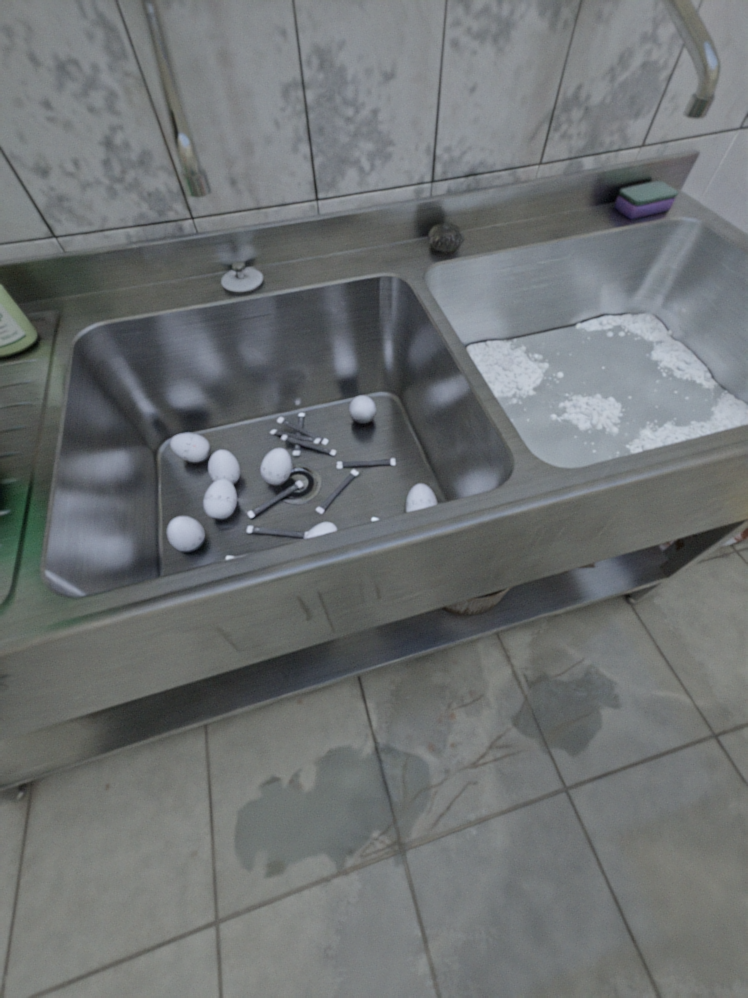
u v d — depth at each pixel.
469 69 0.647
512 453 0.529
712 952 0.889
